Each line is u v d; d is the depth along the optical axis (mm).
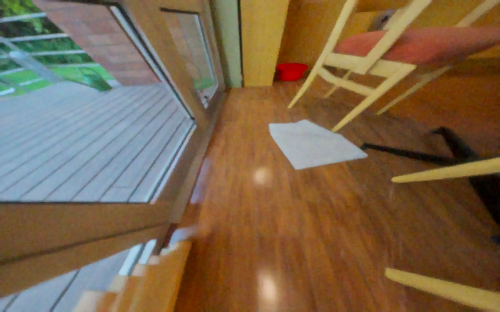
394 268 328
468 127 679
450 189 459
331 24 1122
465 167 327
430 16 1111
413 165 537
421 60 352
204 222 432
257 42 944
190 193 508
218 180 544
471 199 432
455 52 333
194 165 605
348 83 536
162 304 249
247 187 513
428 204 429
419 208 422
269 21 832
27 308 319
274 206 455
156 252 370
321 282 319
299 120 820
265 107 968
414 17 318
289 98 1050
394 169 530
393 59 395
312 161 580
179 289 325
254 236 395
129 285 191
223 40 920
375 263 337
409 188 470
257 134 746
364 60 438
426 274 318
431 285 252
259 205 460
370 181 499
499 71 1177
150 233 345
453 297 226
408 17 325
